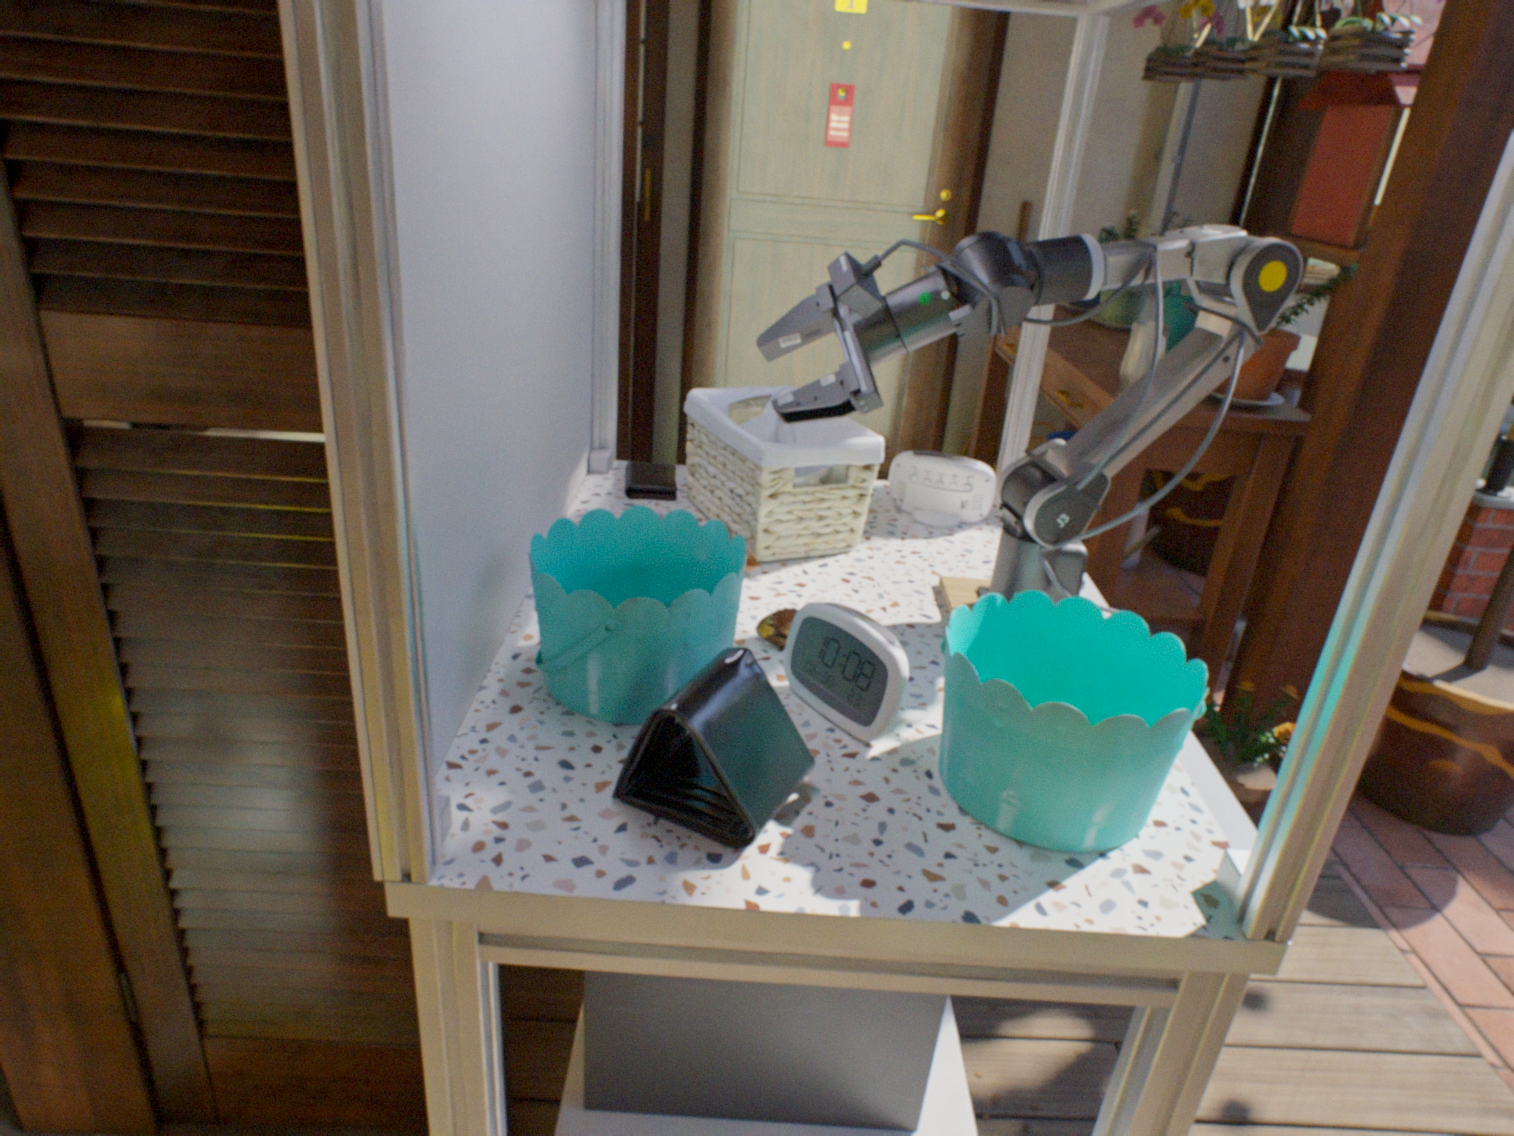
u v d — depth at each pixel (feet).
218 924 3.893
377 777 1.991
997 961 2.215
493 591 2.892
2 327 2.886
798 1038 3.564
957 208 11.506
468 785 2.418
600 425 4.489
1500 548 9.414
